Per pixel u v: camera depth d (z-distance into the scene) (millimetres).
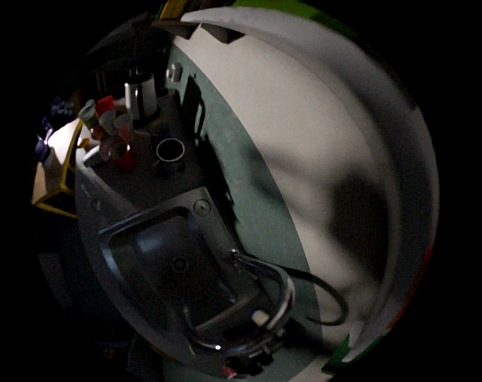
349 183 110
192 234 552
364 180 91
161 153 359
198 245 549
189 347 222
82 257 519
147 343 342
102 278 196
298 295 265
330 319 159
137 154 373
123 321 462
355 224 113
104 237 250
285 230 241
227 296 435
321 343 182
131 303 218
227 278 401
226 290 469
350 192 112
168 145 352
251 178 274
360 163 90
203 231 416
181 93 426
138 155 374
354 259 117
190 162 463
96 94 676
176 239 513
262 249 347
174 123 474
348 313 111
